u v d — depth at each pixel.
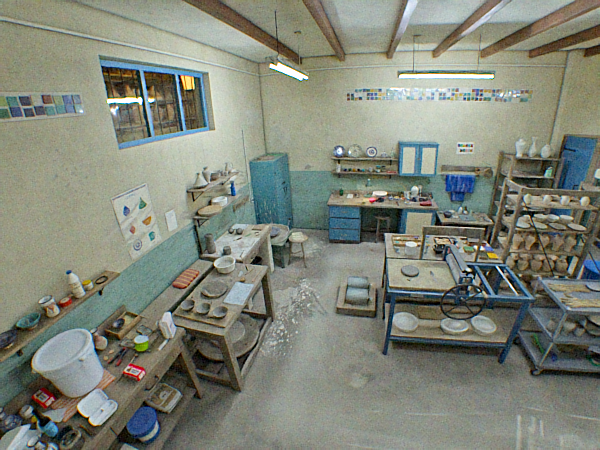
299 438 1.887
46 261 1.490
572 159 3.446
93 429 1.222
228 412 2.110
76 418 1.272
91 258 1.814
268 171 4.487
